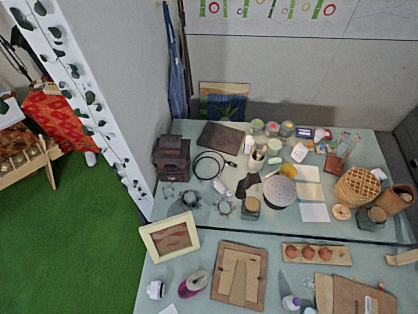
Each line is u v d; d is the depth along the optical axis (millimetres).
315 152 1529
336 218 1286
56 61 631
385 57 1990
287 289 1146
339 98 2387
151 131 1320
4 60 2409
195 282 1166
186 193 1392
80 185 2417
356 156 1503
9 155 2136
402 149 2477
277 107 2568
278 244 1262
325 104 2468
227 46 2047
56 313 1809
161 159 1243
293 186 1285
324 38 1905
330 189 1382
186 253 1249
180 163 1244
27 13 571
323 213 1302
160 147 1203
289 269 1194
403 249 1232
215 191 1394
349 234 1238
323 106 2493
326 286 1141
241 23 1870
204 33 1966
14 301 1861
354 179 1253
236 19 1849
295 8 1744
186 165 1349
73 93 777
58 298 1864
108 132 936
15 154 2164
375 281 1155
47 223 2204
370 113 2509
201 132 1646
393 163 2468
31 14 572
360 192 1213
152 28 1222
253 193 1381
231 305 1115
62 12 564
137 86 1069
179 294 1127
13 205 2314
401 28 1785
